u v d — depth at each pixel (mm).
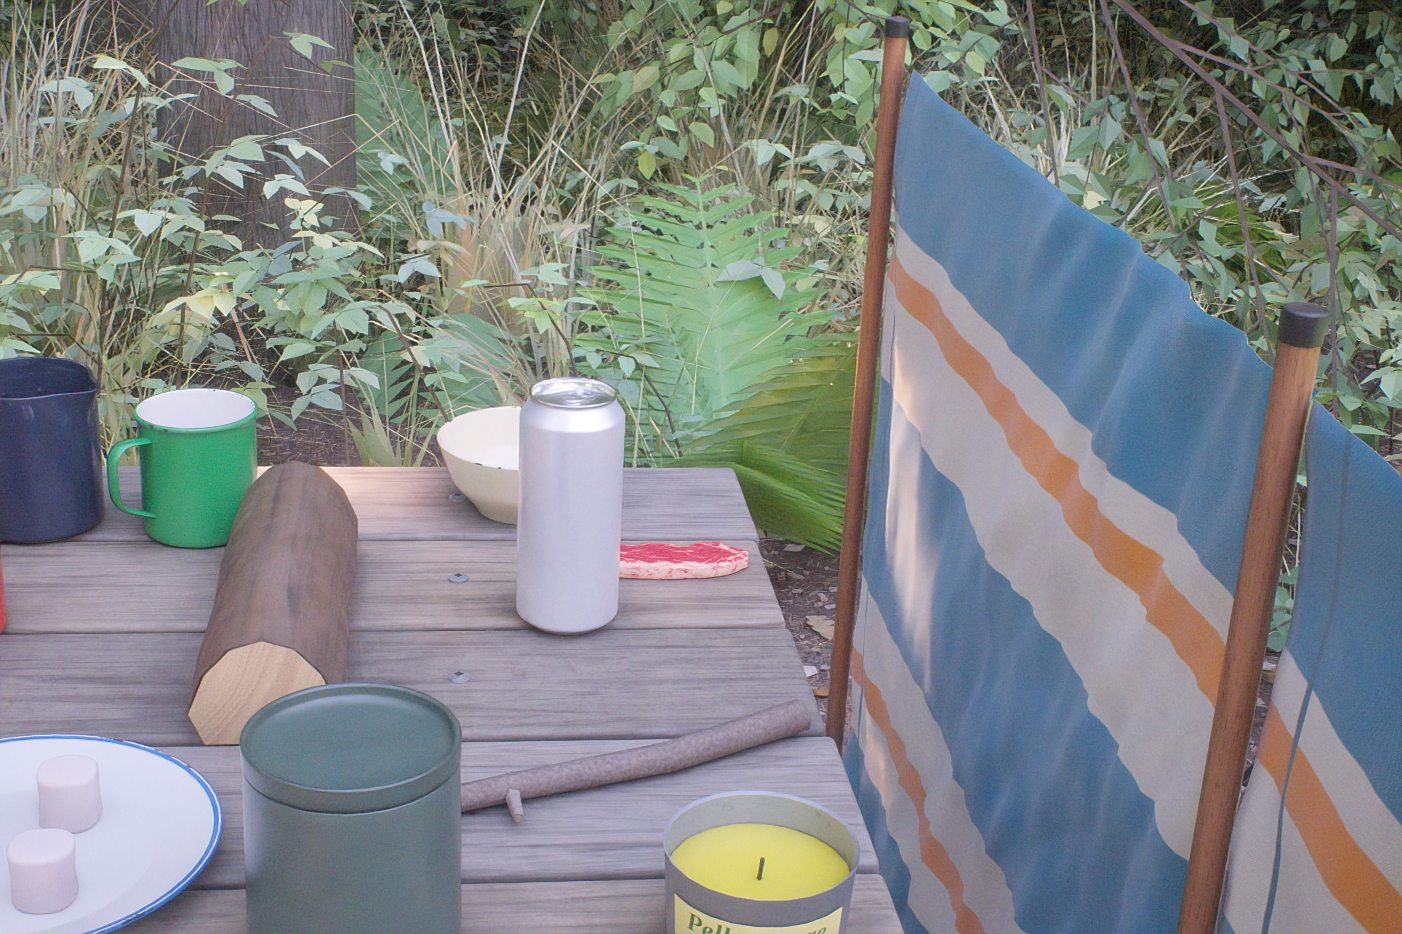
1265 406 1067
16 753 1024
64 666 1143
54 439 1277
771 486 2719
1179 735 1192
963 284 1696
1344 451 971
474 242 3895
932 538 1820
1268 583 1043
